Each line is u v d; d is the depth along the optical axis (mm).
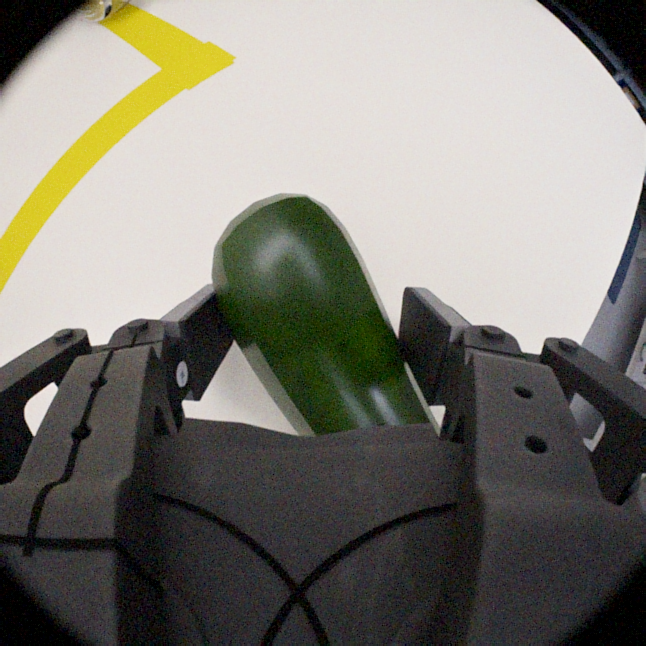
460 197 132
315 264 70
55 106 105
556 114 145
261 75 121
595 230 146
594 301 145
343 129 126
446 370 65
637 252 1129
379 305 84
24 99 99
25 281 107
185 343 65
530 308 137
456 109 133
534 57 145
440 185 131
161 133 115
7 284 105
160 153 116
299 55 123
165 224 117
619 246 150
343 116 126
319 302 71
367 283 80
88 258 112
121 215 114
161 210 117
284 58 122
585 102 152
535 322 137
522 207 137
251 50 120
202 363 74
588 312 144
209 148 119
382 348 81
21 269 106
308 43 123
